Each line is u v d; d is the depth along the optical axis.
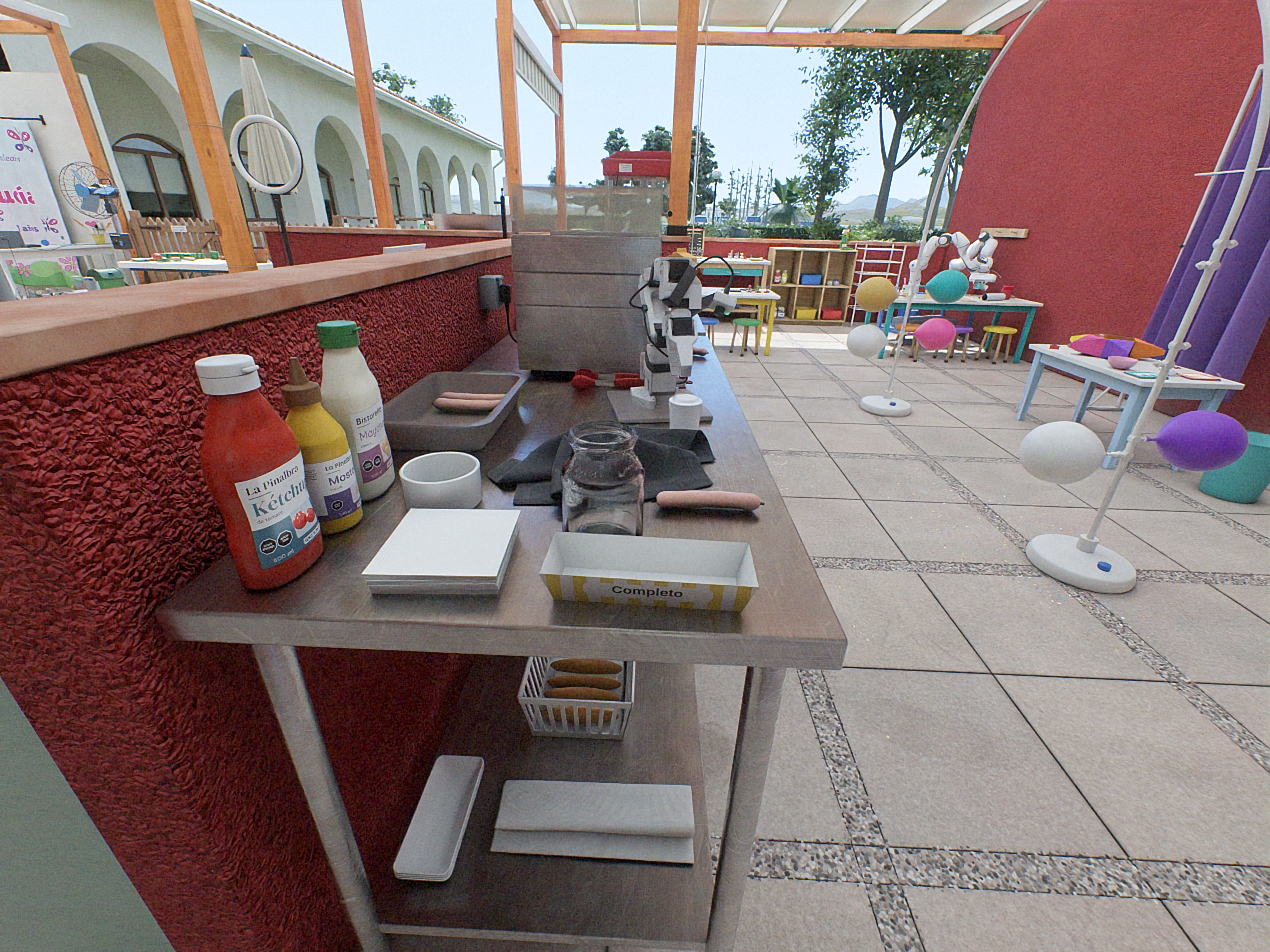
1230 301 3.146
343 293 0.738
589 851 0.846
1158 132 3.951
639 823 0.852
